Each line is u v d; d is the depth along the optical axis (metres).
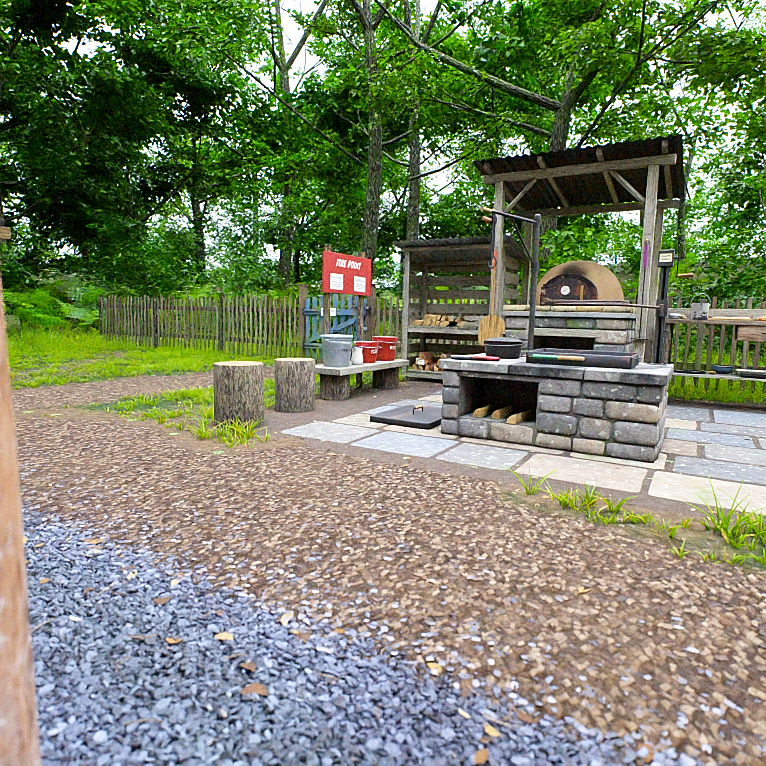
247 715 1.067
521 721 1.066
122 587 1.547
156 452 2.981
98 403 4.472
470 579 1.624
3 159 16.535
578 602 1.506
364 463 2.853
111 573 1.622
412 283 6.540
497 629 1.367
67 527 1.947
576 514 2.178
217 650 1.287
